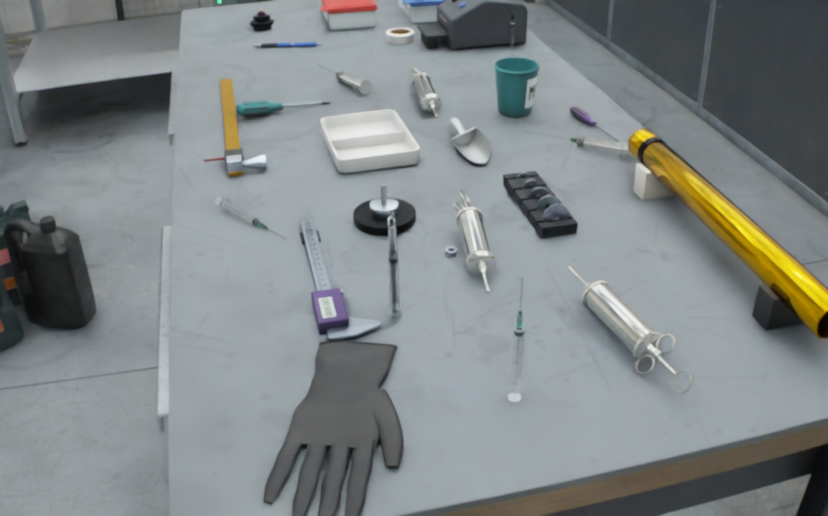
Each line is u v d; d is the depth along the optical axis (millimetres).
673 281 946
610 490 717
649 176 1095
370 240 1033
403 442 729
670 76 3753
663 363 793
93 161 3267
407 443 736
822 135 2766
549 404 776
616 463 709
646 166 1120
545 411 768
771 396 775
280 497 683
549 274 963
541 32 4594
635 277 955
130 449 1913
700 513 1725
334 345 842
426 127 1324
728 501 1749
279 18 1870
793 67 2867
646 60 3955
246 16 1893
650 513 850
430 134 1301
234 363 833
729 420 749
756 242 899
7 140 3480
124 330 2311
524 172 1135
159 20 4129
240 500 679
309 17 1870
